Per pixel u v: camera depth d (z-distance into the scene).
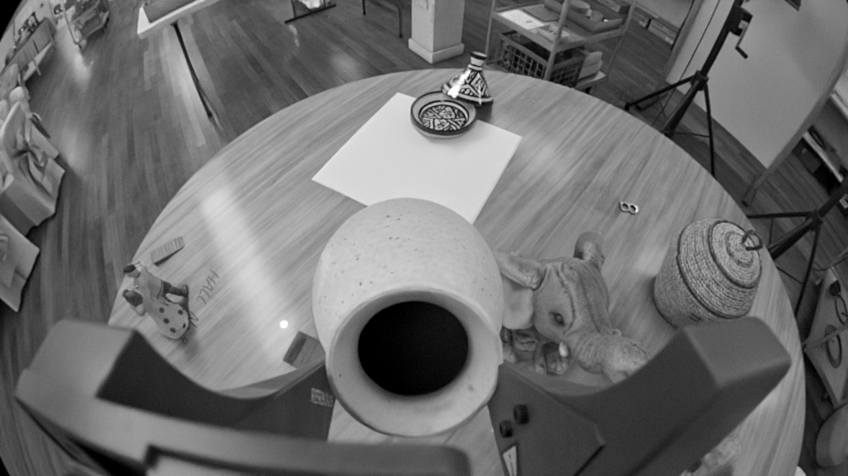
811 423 1.026
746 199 1.715
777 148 1.511
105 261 1.384
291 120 0.807
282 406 0.081
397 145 0.761
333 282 0.151
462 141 0.771
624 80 2.273
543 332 0.400
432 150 0.755
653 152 0.789
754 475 0.402
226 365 0.514
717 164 1.891
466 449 0.468
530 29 1.576
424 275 0.136
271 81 2.092
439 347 0.243
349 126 0.793
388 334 0.262
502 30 2.518
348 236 0.170
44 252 1.378
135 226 1.496
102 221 1.506
